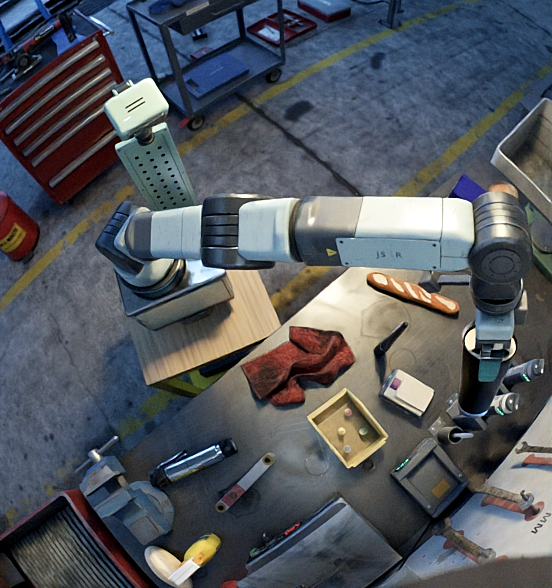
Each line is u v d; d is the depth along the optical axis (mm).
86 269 2024
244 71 2240
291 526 747
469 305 931
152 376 1062
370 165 2160
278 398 859
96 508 671
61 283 2004
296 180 2143
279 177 2156
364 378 886
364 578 552
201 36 2681
